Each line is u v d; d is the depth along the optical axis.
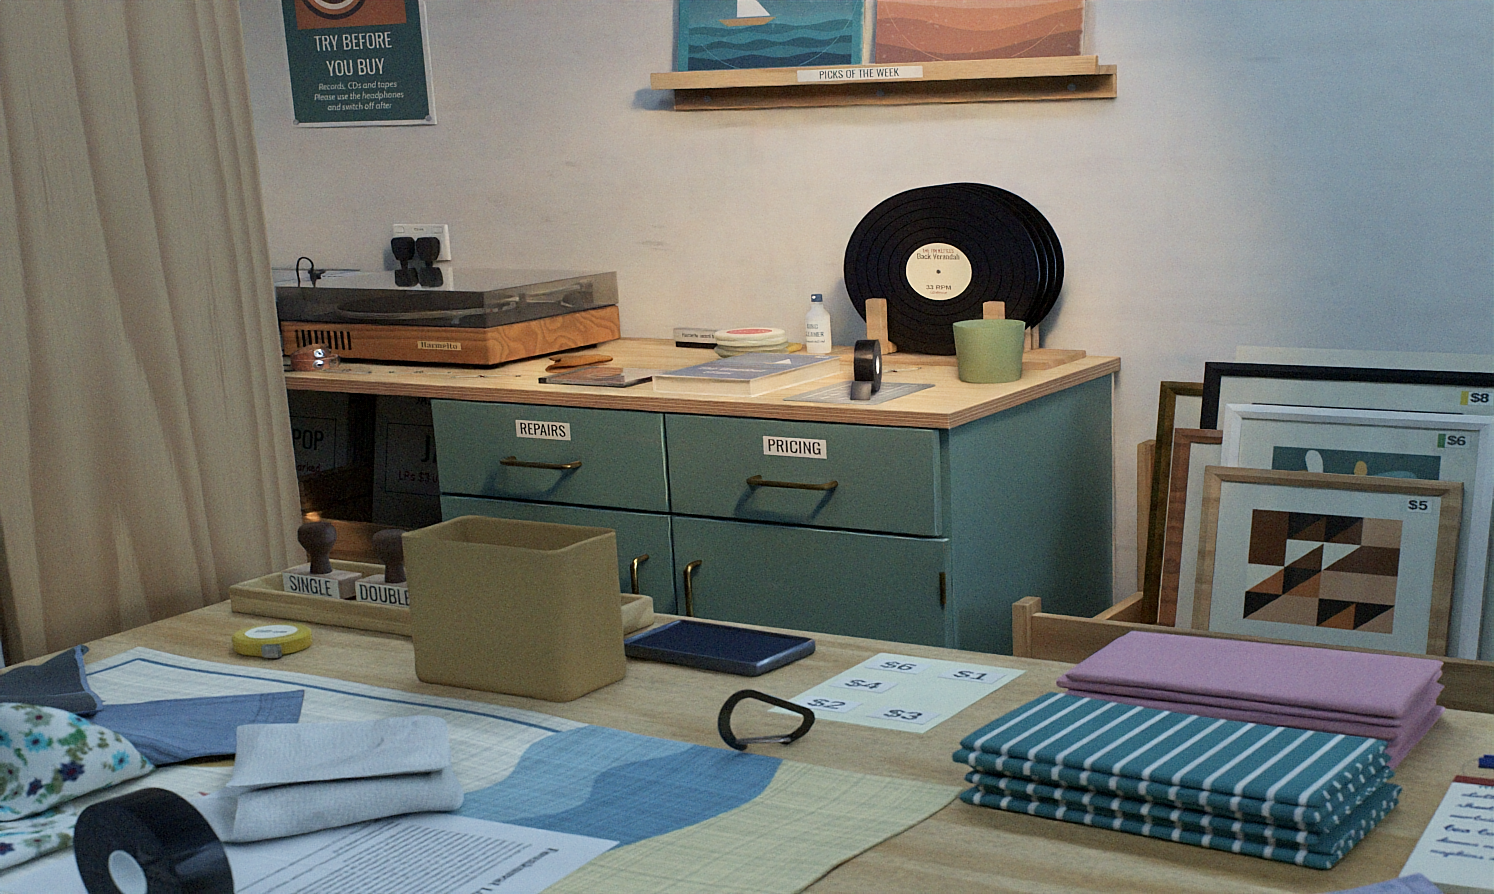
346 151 3.585
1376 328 2.746
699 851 0.993
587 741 1.166
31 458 1.417
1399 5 2.620
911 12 2.935
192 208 1.516
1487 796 1.018
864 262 2.943
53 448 1.432
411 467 3.322
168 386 1.515
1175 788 0.973
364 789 1.040
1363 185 2.704
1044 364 2.810
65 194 1.418
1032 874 0.952
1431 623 2.557
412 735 1.096
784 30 3.045
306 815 1.025
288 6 3.557
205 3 1.506
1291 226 2.768
